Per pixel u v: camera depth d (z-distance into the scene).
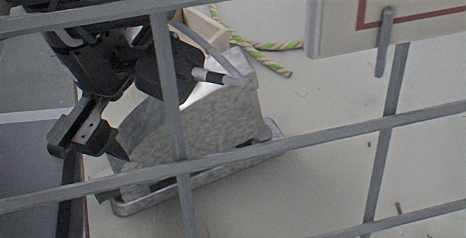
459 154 0.815
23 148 1.566
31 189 1.495
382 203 0.766
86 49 0.581
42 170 1.529
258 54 0.895
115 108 0.841
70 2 0.543
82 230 1.544
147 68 0.575
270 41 0.928
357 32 0.129
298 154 0.806
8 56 2.083
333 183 0.781
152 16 0.127
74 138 0.600
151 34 0.678
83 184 0.152
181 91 0.570
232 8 0.968
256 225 0.742
